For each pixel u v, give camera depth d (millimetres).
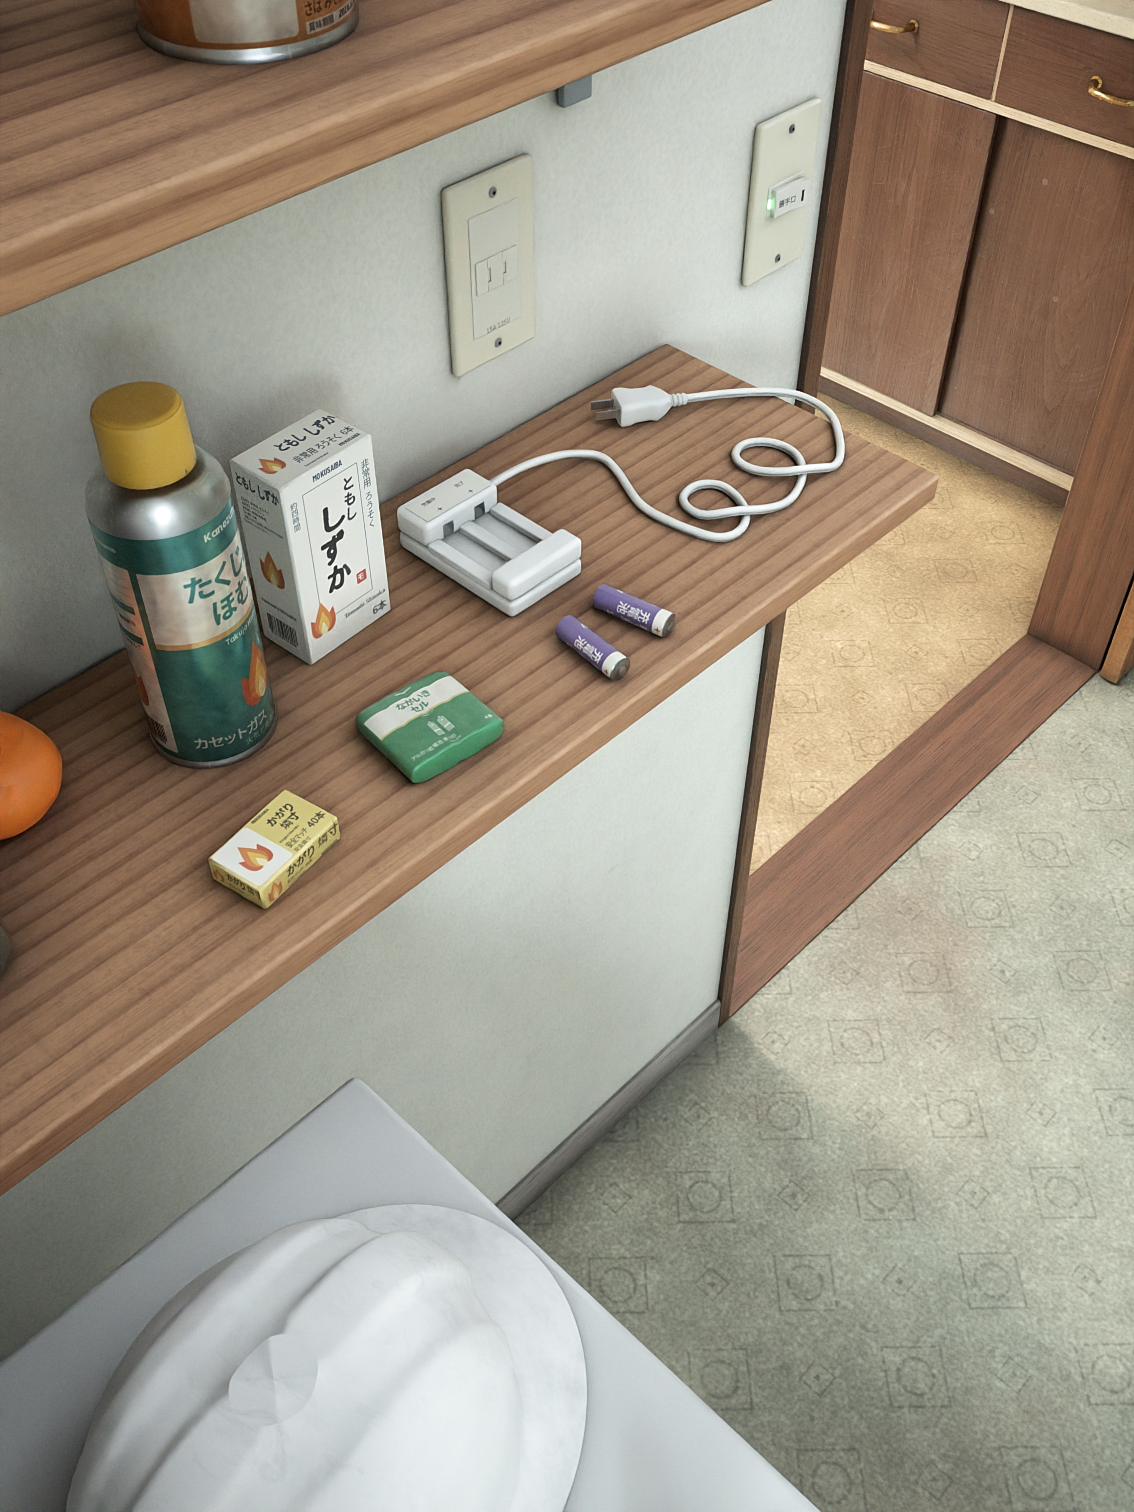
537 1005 1484
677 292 1037
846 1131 1812
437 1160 843
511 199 859
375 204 795
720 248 1047
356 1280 653
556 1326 764
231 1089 1146
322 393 838
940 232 2555
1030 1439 1557
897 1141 1803
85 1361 763
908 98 2463
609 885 1463
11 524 730
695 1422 741
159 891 700
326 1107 867
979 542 2638
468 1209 821
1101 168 2309
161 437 632
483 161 837
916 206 2562
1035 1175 1771
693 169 979
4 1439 735
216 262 739
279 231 758
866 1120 1823
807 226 1114
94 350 714
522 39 499
